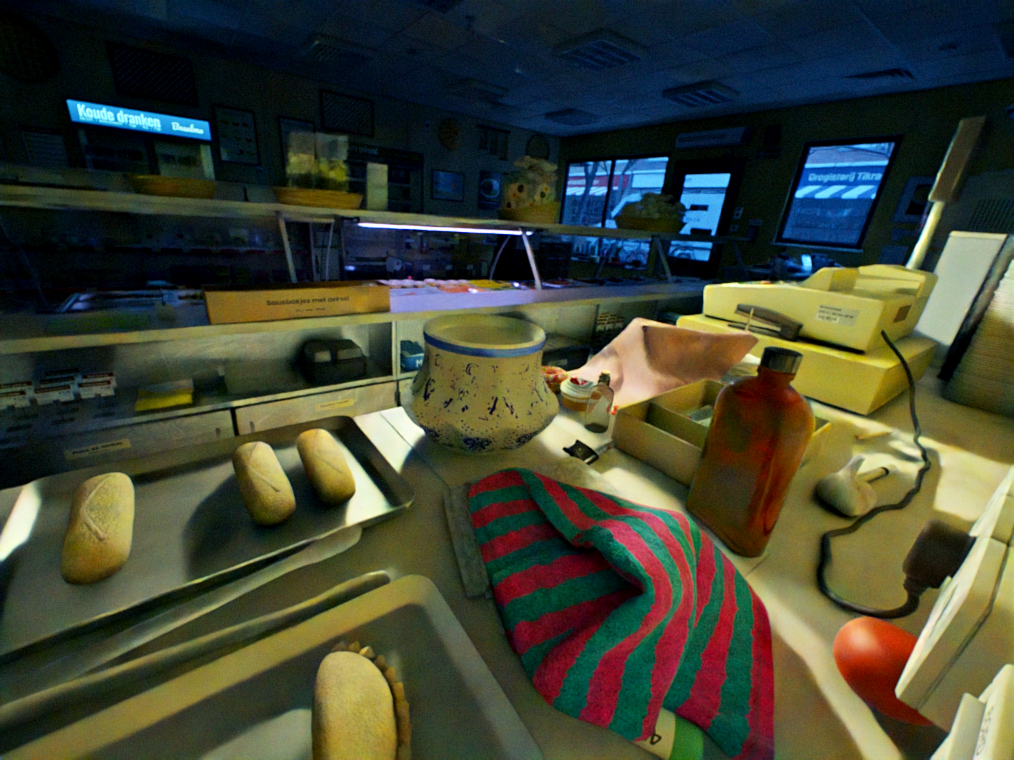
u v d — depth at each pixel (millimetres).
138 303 1826
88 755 242
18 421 1235
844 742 280
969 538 293
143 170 4884
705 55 3884
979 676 212
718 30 3395
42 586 341
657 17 3263
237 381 1485
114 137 4659
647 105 5635
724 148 5879
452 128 6785
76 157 4620
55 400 1222
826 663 332
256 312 1395
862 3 2854
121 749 246
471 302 1979
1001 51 3197
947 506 549
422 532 434
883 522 507
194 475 489
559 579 324
